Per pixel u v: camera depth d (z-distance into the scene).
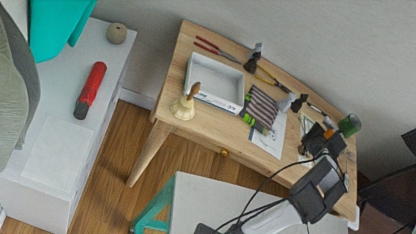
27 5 0.947
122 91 1.833
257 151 1.054
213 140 1.065
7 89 0.684
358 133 1.161
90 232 1.773
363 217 1.313
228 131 1.065
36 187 1.166
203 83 1.095
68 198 1.160
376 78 0.880
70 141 1.197
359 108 1.035
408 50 0.772
